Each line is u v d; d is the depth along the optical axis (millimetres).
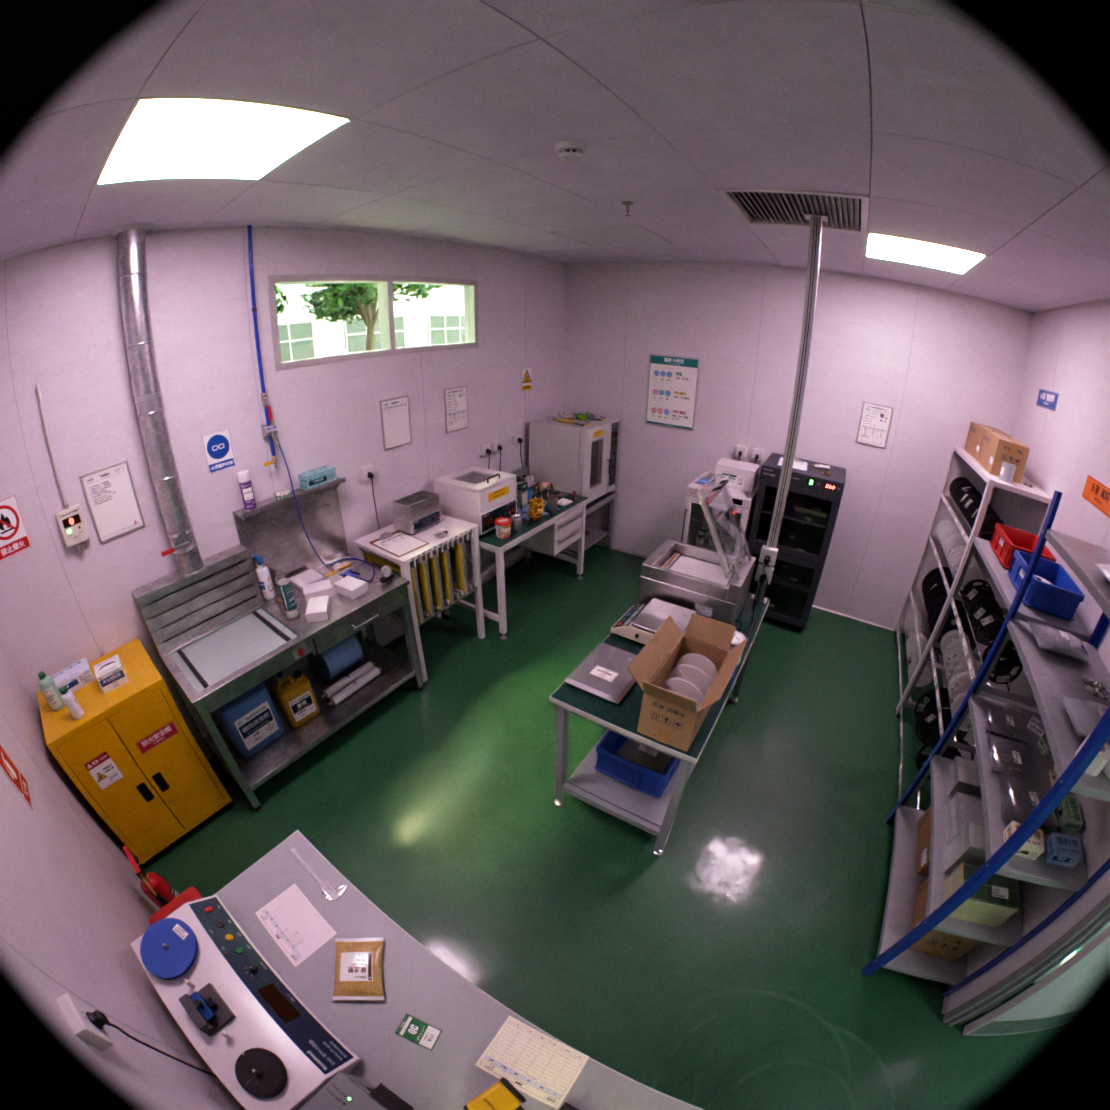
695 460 3986
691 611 2211
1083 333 1389
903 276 2349
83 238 1078
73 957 467
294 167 1138
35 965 300
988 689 1521
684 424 3904
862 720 2622
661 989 1385
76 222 905
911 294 2529
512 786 2295
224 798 1945
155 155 738
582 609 3801
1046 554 1627
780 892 1711
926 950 1199
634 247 2921
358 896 1077
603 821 2113
